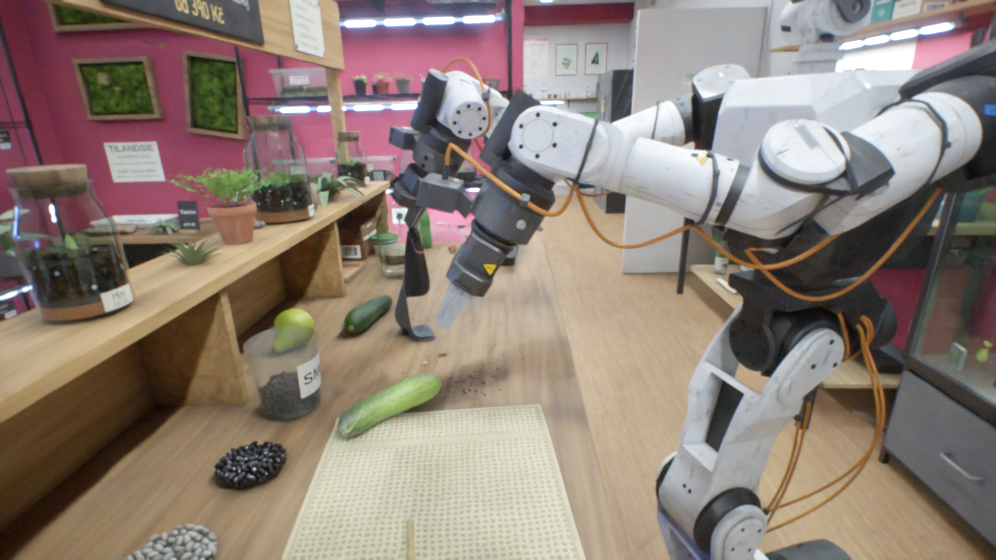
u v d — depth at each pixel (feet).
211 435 2.381
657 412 7.635
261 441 2.328
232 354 2.524
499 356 3.085
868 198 1.606
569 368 2.919
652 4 21.390
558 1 24.352
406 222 3.196
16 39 8.241
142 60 8.358
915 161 1.622
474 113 2.584
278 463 2.110
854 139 1.617
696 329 10.456
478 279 1.985
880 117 1.747
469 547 1.720
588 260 15.451
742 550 2.903
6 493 1.859
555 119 1.767
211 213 2.847
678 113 3.031
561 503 1.903
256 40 3.385
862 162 1.574
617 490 6.090
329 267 4.087
